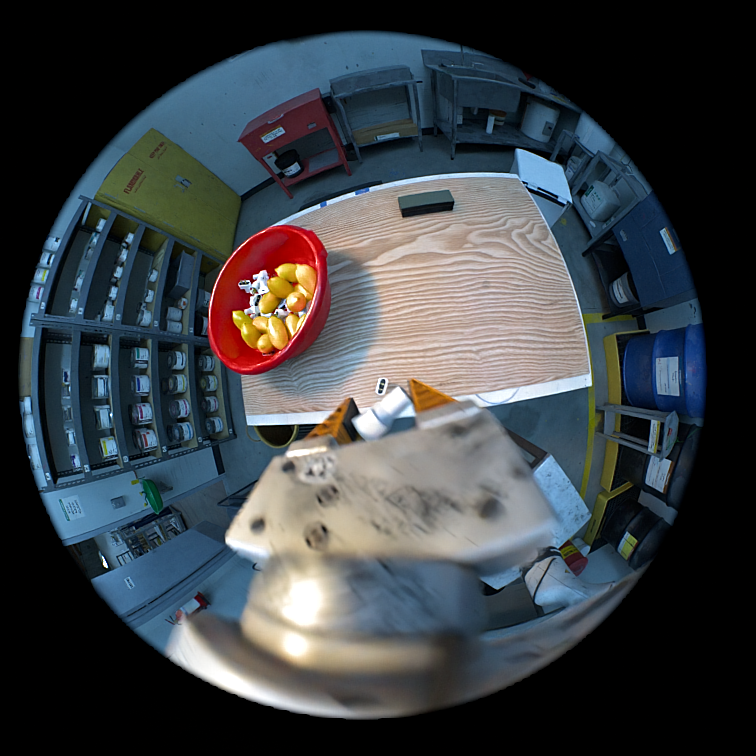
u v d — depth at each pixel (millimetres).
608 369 852
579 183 587
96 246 424
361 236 480
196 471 1472
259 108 680
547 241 341
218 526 1911
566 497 334
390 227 459
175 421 1380
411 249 445
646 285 377
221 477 1734
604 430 800
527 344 375
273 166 1451
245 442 1698
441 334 430
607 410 783
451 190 409
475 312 408
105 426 611
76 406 411
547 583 171
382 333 466
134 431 901
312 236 365
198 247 1357
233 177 1410
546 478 360
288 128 792
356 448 78
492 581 374
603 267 756
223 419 1653
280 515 56
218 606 815
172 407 1200
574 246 912
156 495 827
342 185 1447
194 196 1100
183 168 851
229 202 1566
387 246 461
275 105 702
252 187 1660
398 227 453
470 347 413
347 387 488
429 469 55
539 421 1059
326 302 444
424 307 440
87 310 583
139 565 739
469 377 414
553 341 354
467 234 406
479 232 396
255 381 568
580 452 937
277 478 76
